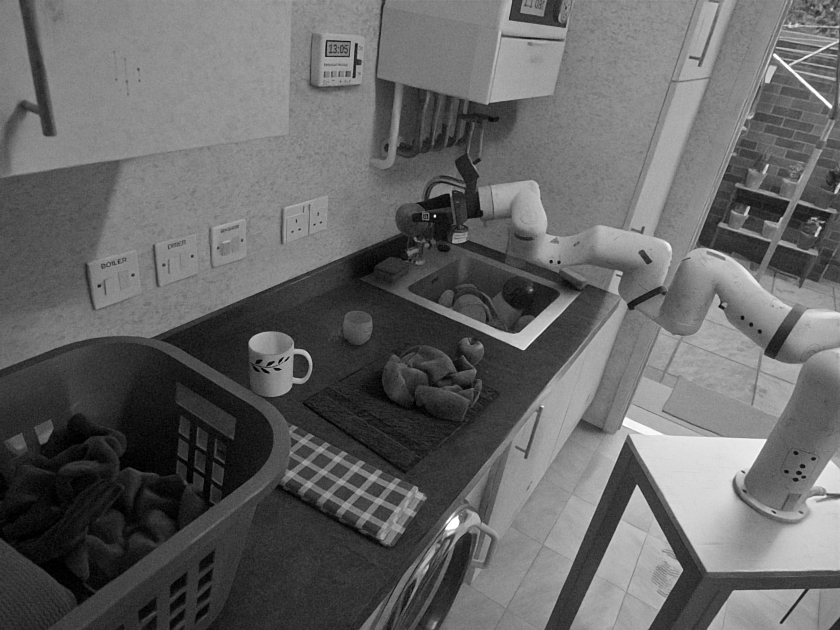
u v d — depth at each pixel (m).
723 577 0.870
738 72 1.847
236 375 1.105
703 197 2.029
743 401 2.988
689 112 1.780
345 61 1.178
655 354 3.286
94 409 0.740
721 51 1.850
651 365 3.171
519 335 1.402
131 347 0.734
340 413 1.048
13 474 0.674
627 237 1.146
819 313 0.963
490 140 1.747
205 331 1.142
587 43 1.502
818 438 0.897
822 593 1.942
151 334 1.055
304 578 0.755
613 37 1.464
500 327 1.651
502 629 1.695
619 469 1.140
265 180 1.153
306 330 1.282
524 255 1.252
